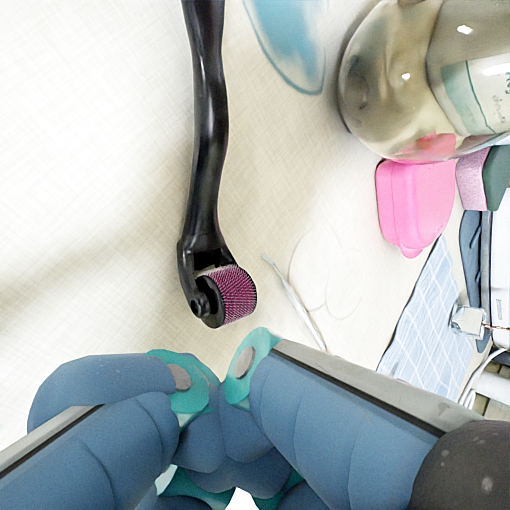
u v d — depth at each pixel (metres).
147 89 0.124
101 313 0.126
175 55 0.129
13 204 0.102
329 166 0.203
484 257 0.423
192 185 0.130
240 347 0.066
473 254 0.417
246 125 0.157
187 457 0.058
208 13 0.112
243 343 0.066
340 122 0.203
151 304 0.139
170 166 0.135
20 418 0.113
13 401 0.111
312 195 0.197
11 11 0.095
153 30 0.122
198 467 0.059
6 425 0.111
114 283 0.127
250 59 0.152
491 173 0.318
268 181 0.172
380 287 0.274
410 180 0.220
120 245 0.126
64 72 0.106
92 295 0.123
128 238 0.128
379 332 0.286
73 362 0.051
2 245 0.102
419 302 0.330
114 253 0.125
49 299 0.113
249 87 0.154
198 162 0.124
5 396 0.109
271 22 0.156
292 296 0.189
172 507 0.063
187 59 0.132
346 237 0.228
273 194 0.176
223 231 0.158
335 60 0.191
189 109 0.136
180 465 0.060
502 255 0.411
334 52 0.189
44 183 0.107
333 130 0.200
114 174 0.121
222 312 0.127
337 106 0.199
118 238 0.126
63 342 0.119
